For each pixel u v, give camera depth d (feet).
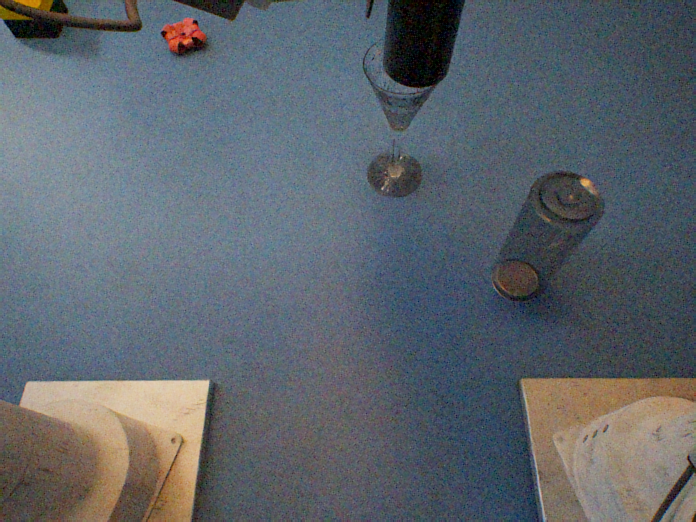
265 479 1.632
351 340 1.844
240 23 2.655
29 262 2.012
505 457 1.653
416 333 1.853
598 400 1.684
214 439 1.691
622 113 2.331
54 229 2.082
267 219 2.092
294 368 1.799
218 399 1.752
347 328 1.866
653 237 2.027
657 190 2.131
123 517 1.397
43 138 2.308
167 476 1.591
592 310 1.886
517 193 2.135
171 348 1.840
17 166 2.235
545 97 2.385
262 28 2.635
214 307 1.912
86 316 1.902
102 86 2.455
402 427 1.700
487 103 2.373
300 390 1.762
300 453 1.667
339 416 1.720
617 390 1.698
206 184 2.178
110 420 1.434
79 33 2.631
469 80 2.443
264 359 1.816
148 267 1.995
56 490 1.193
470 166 2.204
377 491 1.611
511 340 1.836
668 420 1.331
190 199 2.143
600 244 2.015
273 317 1.890
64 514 1.287
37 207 2.133
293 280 1.960
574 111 2.341
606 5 2.677
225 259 2.007
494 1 2.708
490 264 1.981
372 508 1.589
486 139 2.273
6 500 1.052
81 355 1.833
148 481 1.504
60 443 1.203
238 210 2.114
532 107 2.357
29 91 2.444
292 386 1.769
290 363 1.807
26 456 1.070
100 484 1.350
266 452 1.670
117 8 2.720
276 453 1.668
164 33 2.570
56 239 2.060
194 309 1.909
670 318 1.868
